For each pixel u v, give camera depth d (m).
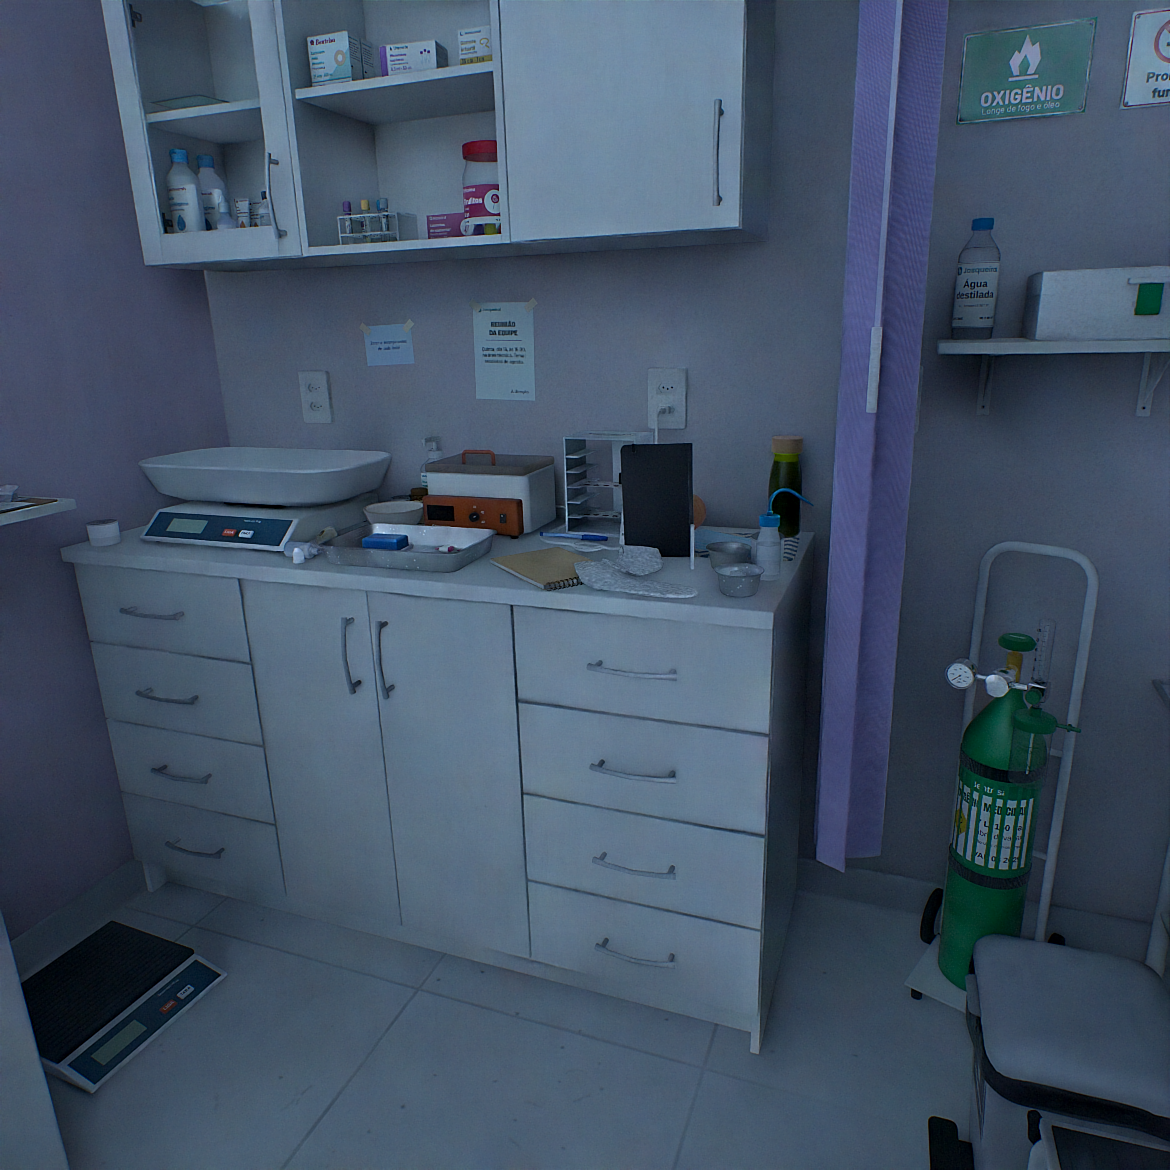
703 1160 1.398
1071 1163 0.977
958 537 1.698
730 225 1.424
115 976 1.766
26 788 1.819
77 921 1.952
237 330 2.167
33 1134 1.286
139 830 2.030
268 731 1.786
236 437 2.264
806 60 1.561
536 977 1.801
